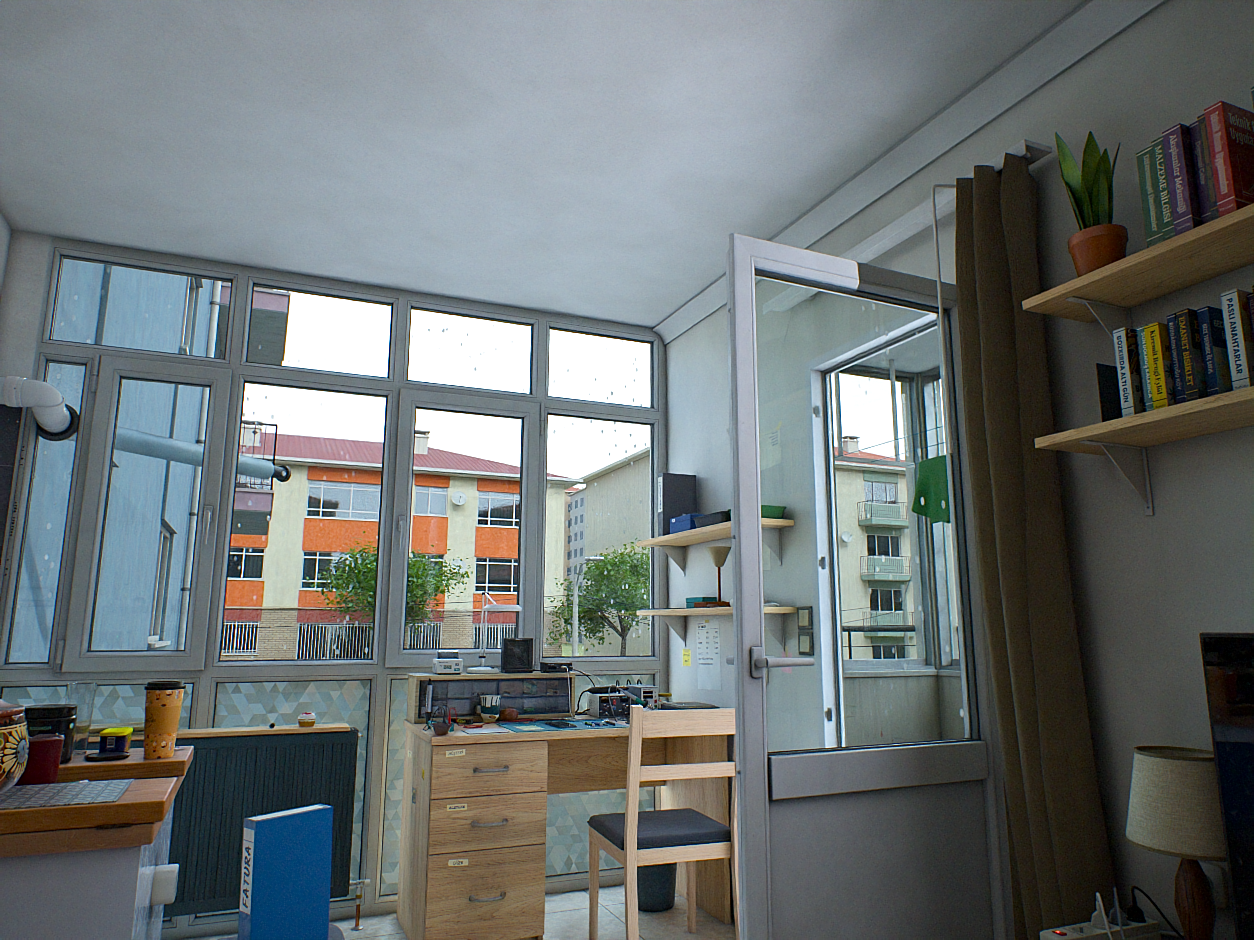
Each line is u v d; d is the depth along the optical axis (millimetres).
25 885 1332
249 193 2966
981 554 2072
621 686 3634
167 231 3255
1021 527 2006
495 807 2968
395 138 2628
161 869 1668
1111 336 1929
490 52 2233
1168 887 1779
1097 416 2017
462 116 2513
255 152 2709
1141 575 1886
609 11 2082
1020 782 1954
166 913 2920
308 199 3006
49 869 1347
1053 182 2186
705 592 3728
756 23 2122
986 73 2310
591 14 2093
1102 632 1962
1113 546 1953
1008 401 2070
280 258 3491
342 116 2516
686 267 3564
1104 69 2072
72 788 1488
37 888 1337
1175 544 1821
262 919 1679
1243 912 1473
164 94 2414
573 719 3453
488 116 2513
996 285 2130
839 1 2046
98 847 1355
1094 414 2025
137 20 2119
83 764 1758
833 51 2224
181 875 2961
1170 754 1735
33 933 1325
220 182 2893
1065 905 1818
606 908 3428
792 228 3181
